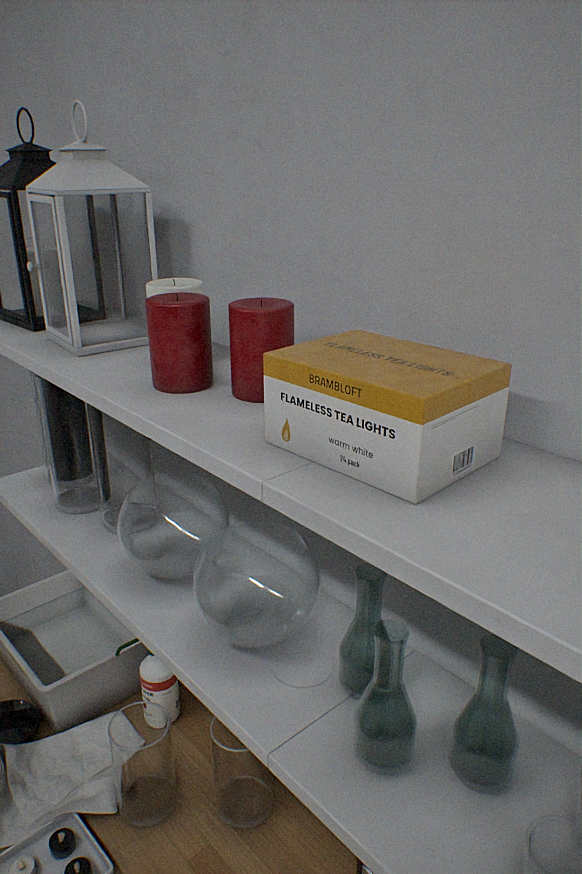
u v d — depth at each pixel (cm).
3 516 208.4
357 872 68.8
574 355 55.6
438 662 77.5
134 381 78.5
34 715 121.6
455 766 64.5
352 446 53.6
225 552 99.4
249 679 75.3
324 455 56.3
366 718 70.0
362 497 51.7
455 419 51.1
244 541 102.2
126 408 70.1
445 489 52.9
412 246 65.1
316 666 77.2
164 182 94.5
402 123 62.3
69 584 146.1
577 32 49.0
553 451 59.3
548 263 55.2
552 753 65.8
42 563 190.6
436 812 60.0
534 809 60.2
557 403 57.8
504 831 58.3
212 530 105.2
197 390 74.8
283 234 78.6
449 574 42.2
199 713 125.3
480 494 52.1
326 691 73.6
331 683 74.7
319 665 77.3
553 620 38.0
